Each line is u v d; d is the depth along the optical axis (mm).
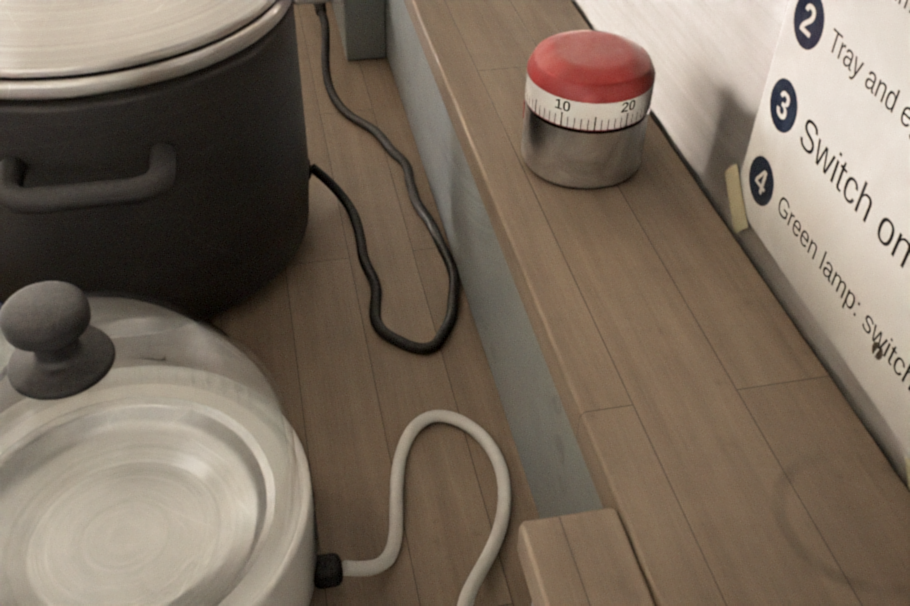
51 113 458
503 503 489
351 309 607
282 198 573
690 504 339
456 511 494
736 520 335
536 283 428
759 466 352
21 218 500
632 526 332
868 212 350
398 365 571
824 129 371
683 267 437
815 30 369
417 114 722
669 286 427
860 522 335
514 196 477
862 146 349
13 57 445
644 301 420
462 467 515
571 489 421
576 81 445
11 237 511
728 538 329
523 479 509
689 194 480
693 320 411
